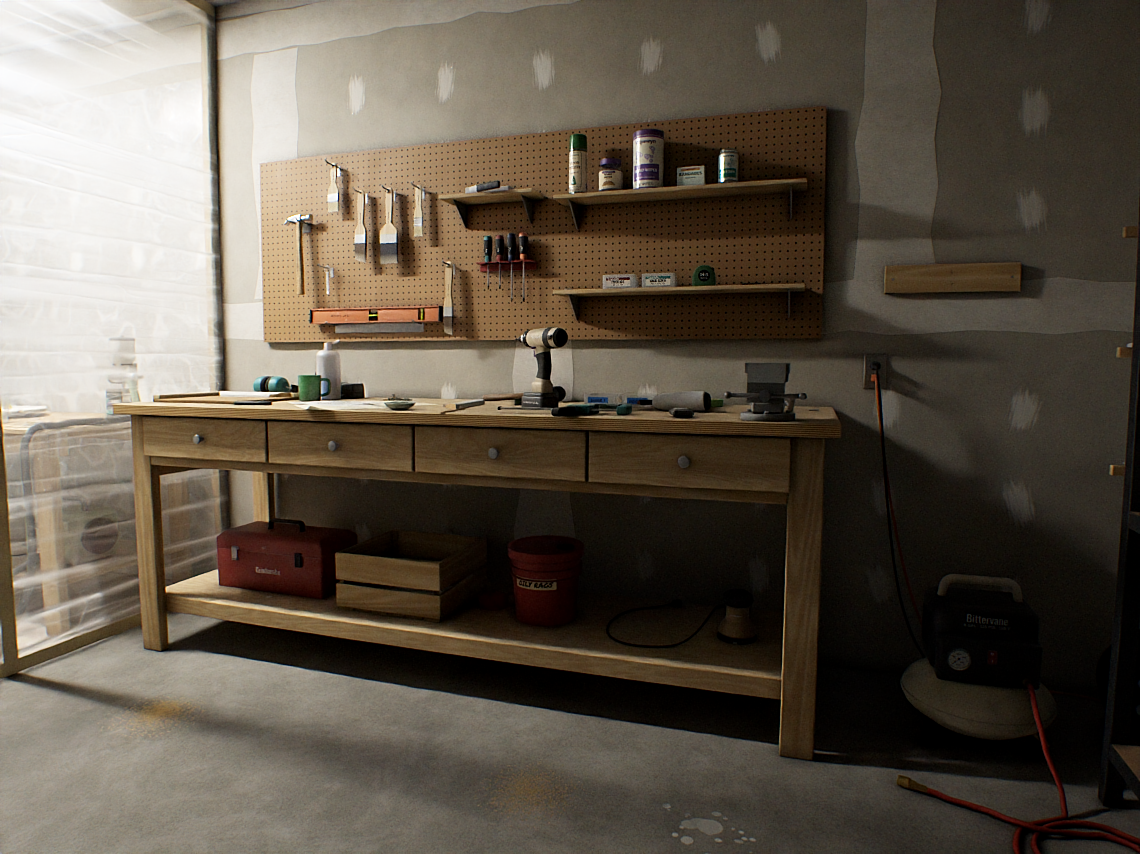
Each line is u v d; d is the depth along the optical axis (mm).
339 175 2905
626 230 2563
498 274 2726
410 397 2910
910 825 1601
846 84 2327
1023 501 2261
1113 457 2174
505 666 2468
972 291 2244
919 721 2077
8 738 1934
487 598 2459
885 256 2331
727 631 2173
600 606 2495
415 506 2941
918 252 2300
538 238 2666
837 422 1792
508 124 2694
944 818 1623
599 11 2556
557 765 1857
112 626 2681
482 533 2857
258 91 3026
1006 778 1778
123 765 1821
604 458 1961
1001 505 2281
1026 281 2211
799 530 1838
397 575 2361
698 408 2126
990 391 2267
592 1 2561
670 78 2499
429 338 2836
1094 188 2135
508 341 2760
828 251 2385
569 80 2610
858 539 2424
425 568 2327
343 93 2901
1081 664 2242
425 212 2800
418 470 2141
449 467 2108
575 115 2613
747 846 1537
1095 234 2144
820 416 1987
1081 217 2152
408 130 2823
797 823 1615
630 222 2557
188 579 2763
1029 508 2257
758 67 2407
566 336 2185
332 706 2167
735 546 2554
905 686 2000
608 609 2465
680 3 2468
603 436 1957
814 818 1632
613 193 2436
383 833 1576
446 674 2401
